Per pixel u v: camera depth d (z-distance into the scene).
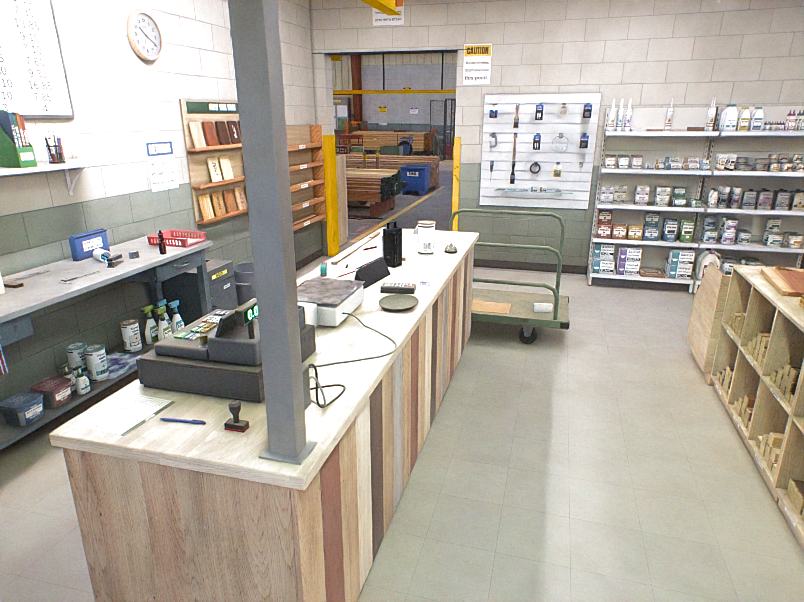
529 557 2.333
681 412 3.460
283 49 5.772
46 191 3.269
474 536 2.444
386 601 2.124
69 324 3.500
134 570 1.663
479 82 6.030
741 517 2.580
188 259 3.777
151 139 4.044
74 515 2.580
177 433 1.550
